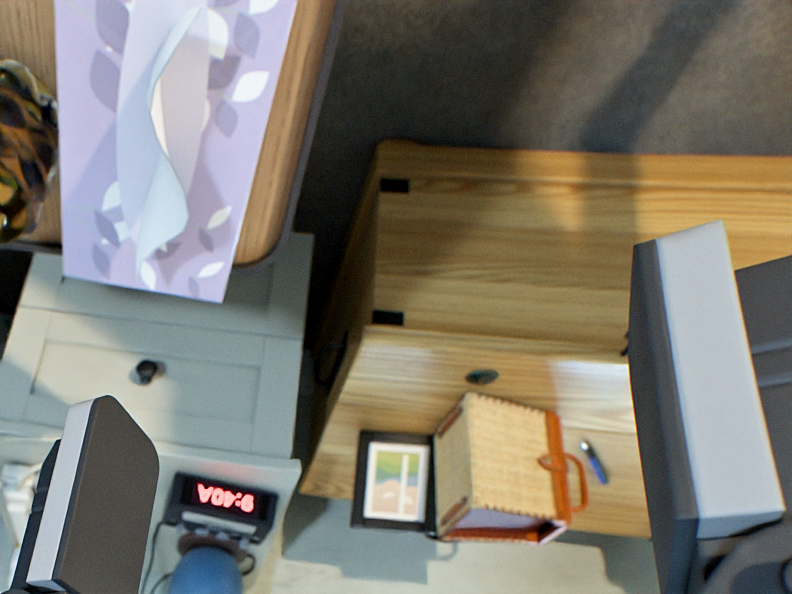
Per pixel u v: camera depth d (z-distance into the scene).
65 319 1.146
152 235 0.432
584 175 1.119
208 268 0.480
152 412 1.062
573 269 1.055
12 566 1.324
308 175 1.274
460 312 1.028
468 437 1.015
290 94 0.456
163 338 1.124
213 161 0.414
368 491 1.139
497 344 0.981
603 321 1.012
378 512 1.128
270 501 1.044
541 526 1.031
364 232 1.207
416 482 1.131
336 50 1.100
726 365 0.069
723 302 0.072
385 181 1.147
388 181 1.147
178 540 1.234
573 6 1.019
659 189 1.114
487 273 1.058
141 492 0.127
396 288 1.052
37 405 1.073
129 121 0.402
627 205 1.105
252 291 1.173
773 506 0.062
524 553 1.418
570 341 0.999
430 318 1.025
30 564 0.109
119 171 0.429
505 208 1.113
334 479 1.303
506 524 1.031
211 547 1.196
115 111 0.399
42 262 1.201
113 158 0.423
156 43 0.366
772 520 0.063
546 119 1.142
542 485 0.995
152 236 0.433
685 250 0.076
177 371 1.105
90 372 1.108
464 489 0.999
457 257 1.074
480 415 1.028
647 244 0.079
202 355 1.108
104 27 0.364
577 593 1.379
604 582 1.388
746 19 1.013
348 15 1.061
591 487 1.202
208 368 1.106
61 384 1.099
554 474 1.004
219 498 1.037
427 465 1.133
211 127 0.397
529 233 1.089
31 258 1.547
